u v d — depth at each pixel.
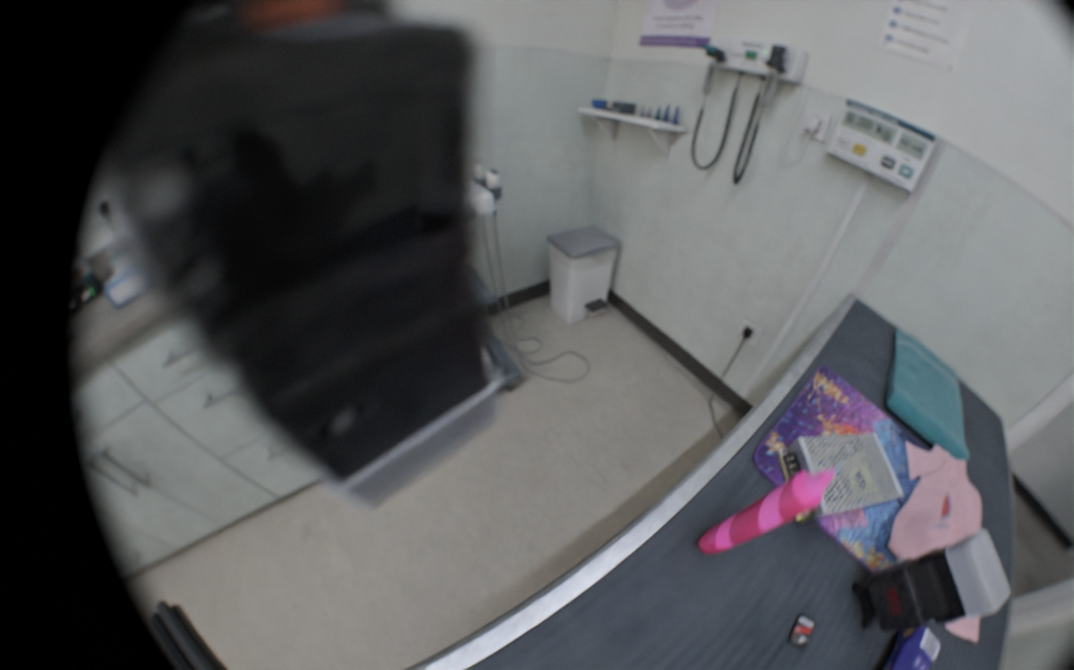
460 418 0.096
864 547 0.260
